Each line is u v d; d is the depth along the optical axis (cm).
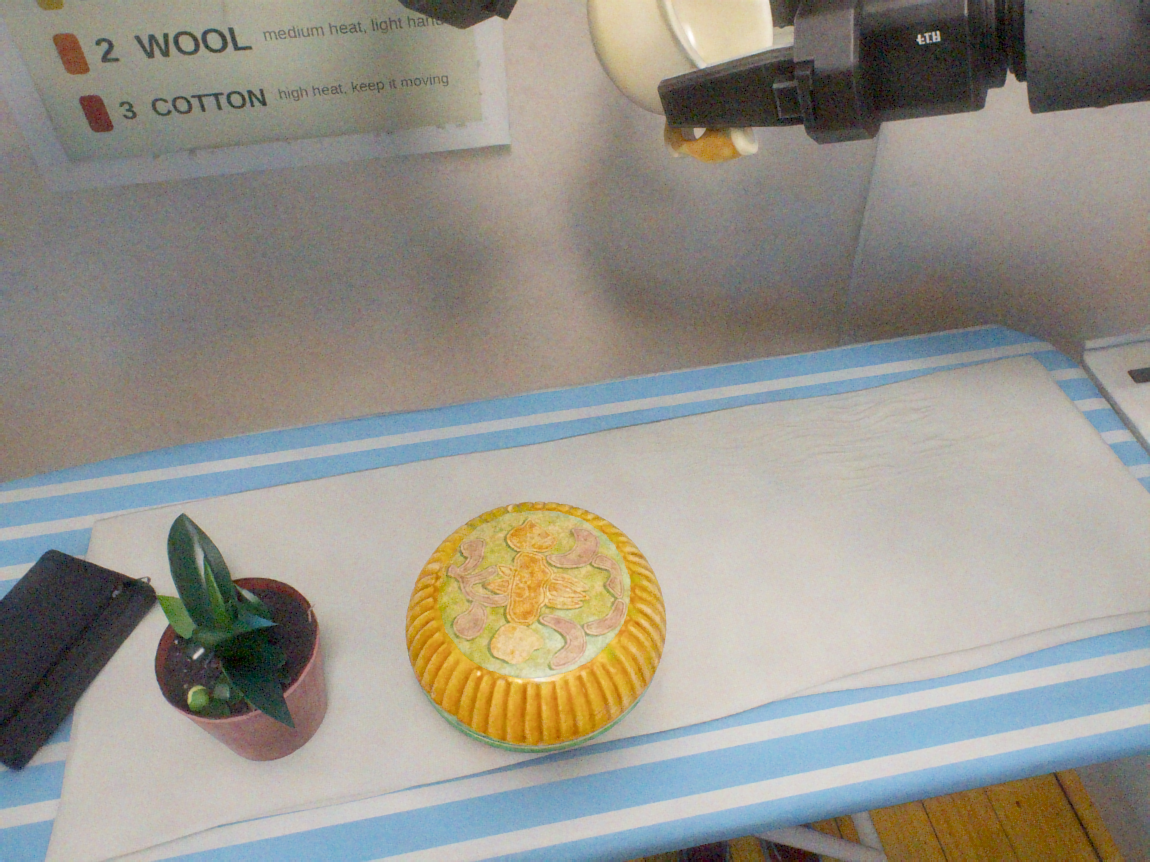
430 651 51.8
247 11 57.5
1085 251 87.9
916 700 58.3
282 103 62.0
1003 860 136.6
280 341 77.2
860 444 71.8
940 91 36.9
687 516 67.3
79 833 52.8
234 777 54.9
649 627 53.0
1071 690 58.7
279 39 59.1
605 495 68.6
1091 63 34.3
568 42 63.9
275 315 75.3
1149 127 78.9
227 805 53.8
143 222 67.3
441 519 67.2
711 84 39.3
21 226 65.8
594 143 69.8
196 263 70.5
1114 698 58.3
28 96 58.1
